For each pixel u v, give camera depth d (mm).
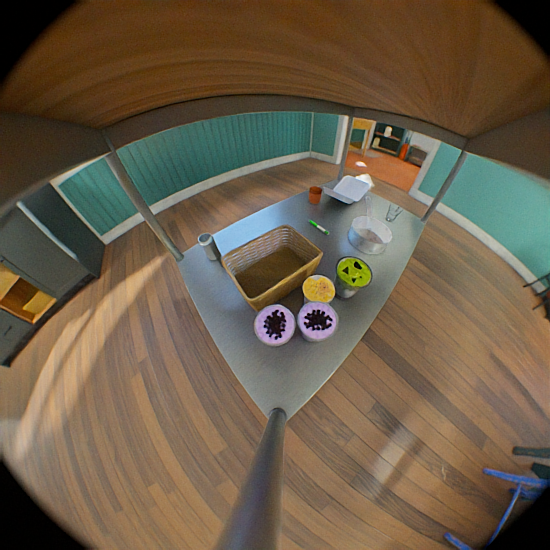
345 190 979
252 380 368
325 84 255
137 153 941
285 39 74
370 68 119
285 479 323
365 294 521
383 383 522
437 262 925
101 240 1092
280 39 74
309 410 486
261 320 329
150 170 1123
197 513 198
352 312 483
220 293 535
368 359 592
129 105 148
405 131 2598
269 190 1555
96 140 156
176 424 422
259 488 68
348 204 902
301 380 367
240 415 473
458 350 546
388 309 731
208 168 1541
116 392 449
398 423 412
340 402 496
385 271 581
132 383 493
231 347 422
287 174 1861
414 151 2852
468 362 496
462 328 613
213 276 581
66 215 652
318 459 367
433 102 169
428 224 1230
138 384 496
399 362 567
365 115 689
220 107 366
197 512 201
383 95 257
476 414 330
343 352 408
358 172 2011
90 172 721
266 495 62
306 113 1796
